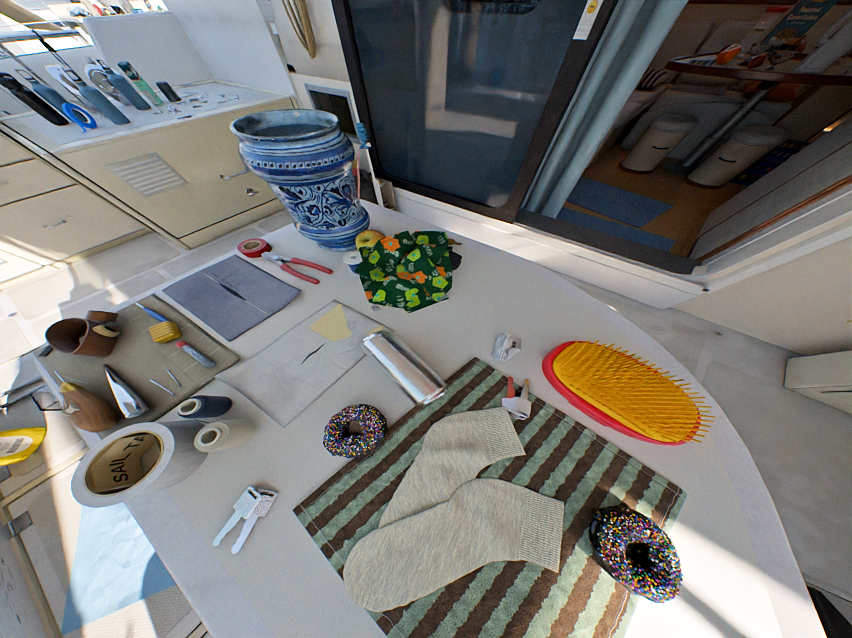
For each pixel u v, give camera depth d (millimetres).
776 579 224
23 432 509
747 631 206
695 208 1746
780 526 245
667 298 1153
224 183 1443
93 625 376
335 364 352
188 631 373
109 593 395
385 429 283
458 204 1391
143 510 259
